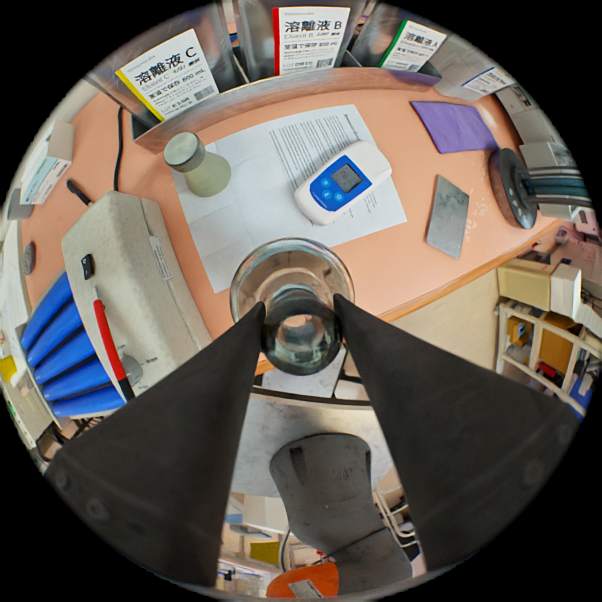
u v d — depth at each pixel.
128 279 0.149
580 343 0.376
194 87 0.141
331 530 0.227
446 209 0.256
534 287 0.810
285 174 0.240
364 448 0.413
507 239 0.278
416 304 0.286
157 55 0.067
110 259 0.143
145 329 0.158
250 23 0.074
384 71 0.162
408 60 0.140
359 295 0.278
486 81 0.108
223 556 0.559
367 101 0.220
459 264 0.280
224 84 0.165
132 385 0.152
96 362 0.187
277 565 0.871
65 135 0.140
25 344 0.165
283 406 0.397
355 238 0.262
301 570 0.144
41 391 0.185
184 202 0.237
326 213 0.230
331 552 0.208
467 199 0.254
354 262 0.269
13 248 0.191
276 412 0.399
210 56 0.106
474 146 0.234
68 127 0.138
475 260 0.280
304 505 0.286
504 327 1.145
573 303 0.472
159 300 0.180
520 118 0.156
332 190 0.226
